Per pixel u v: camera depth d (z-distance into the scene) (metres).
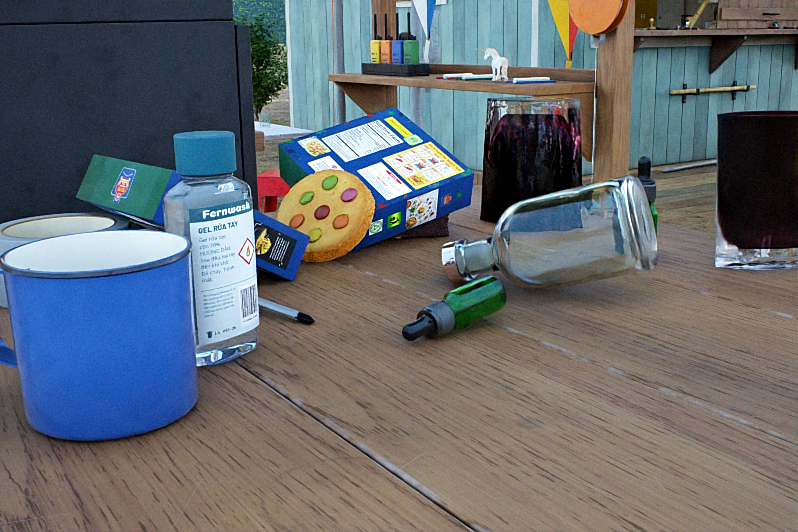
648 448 0.413
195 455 0.414
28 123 0.925
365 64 3.423
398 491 0.379
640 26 10.222
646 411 0.452
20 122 0.921
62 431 0.425
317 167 0.816
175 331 0.437
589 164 6.100
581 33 5.830
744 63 6.783
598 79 2.674
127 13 0.957
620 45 2.605
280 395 0.482
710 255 0.757
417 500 0.371
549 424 0.440
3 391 0.491
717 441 0.418
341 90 3.621
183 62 1.002
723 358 0.523
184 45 0.998
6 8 0.892
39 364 0.419
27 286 0.409
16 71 0.909
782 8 6.864
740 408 0.454
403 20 6.862
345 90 3.537
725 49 6.430
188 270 0.447
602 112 2.681
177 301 0.436
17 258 0.452
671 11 10.449
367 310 0.625
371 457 0.414
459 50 6.349
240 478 0.392
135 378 0.424
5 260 0.435
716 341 0.551
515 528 0.349
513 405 0.463
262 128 5.121
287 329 0.587
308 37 8.139
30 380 0.426
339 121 3.655
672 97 6.419
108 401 0.421
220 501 0.372
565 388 0.484
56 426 0.425
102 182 0.681
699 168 6.344
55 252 0.475
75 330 0.410
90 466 0.404
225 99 1.037
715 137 6.764
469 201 0.840
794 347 0.538
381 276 0.711
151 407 0.432
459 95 6.428
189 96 1.013
